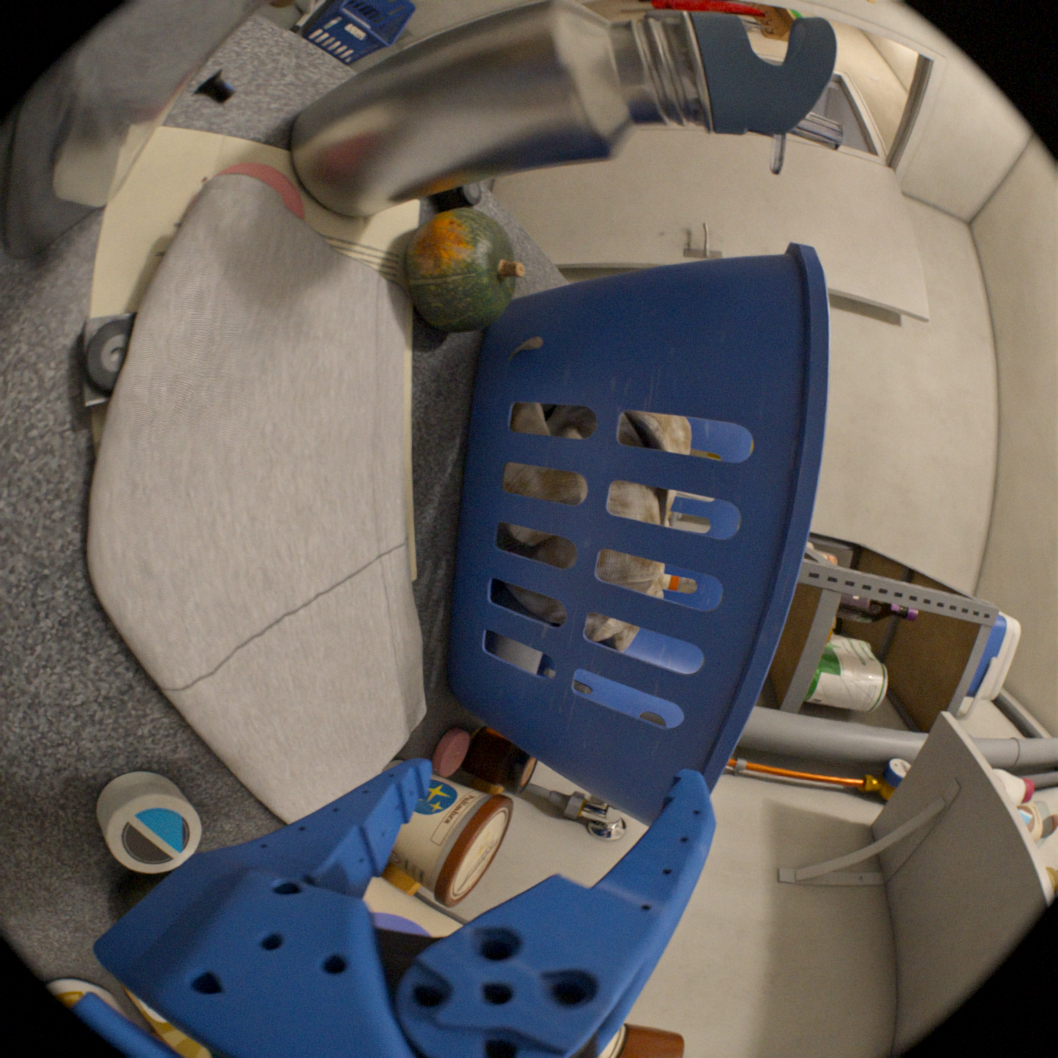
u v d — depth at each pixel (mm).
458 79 68
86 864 54
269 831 162
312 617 170
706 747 200
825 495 1266
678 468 201
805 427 154
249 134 81
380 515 213
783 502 171
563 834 408
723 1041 97
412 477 239
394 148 95
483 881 327
